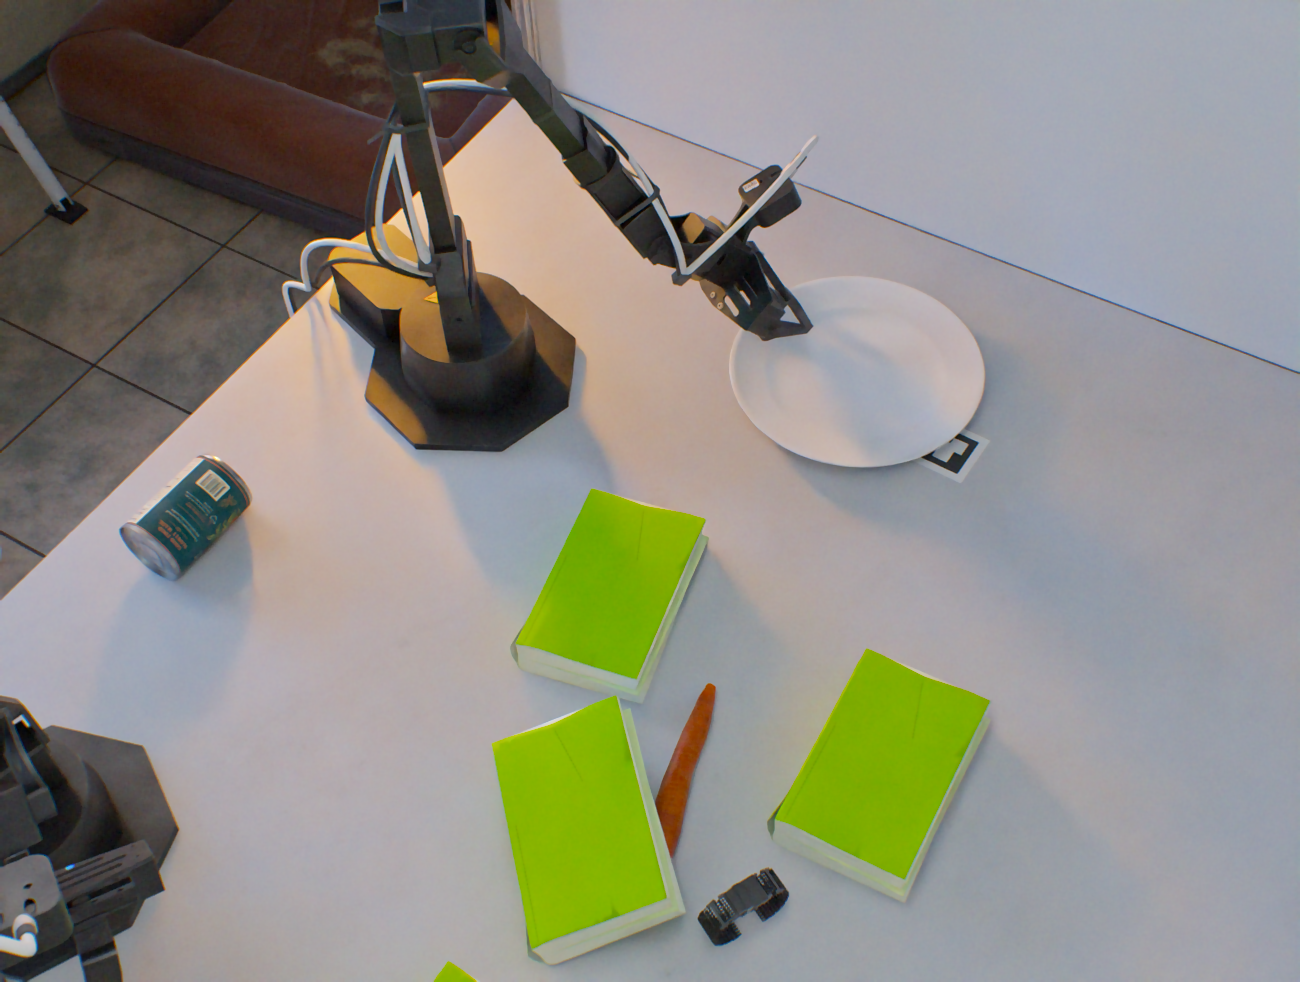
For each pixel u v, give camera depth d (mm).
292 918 1262
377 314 1608
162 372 2799
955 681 1375
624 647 1359
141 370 2804
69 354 2835
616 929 1210
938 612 1418
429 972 1232
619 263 1699
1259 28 1343
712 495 1505
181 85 2953
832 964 1226
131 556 1483
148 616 1441
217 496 1452
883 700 1318
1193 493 1490
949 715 1309
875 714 1310
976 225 1668
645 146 1813
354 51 3137
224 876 1286
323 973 1234
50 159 3154
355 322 1645
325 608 1440
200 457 1472
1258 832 1283
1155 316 1624
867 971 1222
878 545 1464
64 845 1222
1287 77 1360
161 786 1337
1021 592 1428
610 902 1202
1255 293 1537
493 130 1838
